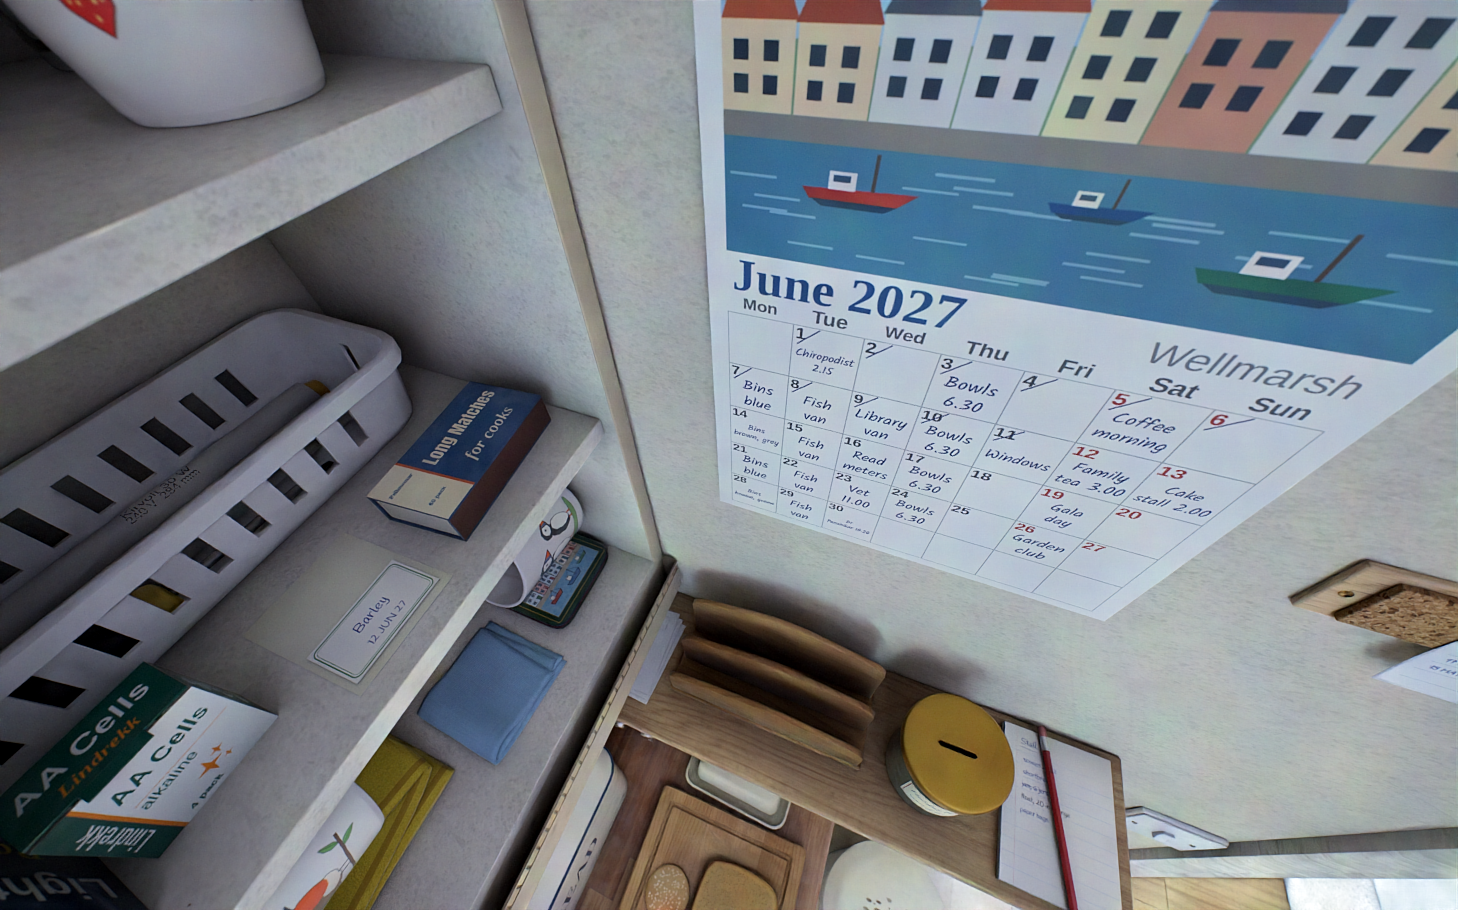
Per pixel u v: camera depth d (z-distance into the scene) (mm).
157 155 165
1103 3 156
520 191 268
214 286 370
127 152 168
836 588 503
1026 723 555
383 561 324
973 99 184
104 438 325
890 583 458
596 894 771
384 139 191
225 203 153
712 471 436
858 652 597
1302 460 232
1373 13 139
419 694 489
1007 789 436
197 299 363
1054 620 404
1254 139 164
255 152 163
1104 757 532
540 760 449
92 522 327
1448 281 171
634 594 547
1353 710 348
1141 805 607
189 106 178
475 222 297
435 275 347
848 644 591
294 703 270
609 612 535
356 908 382
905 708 570
